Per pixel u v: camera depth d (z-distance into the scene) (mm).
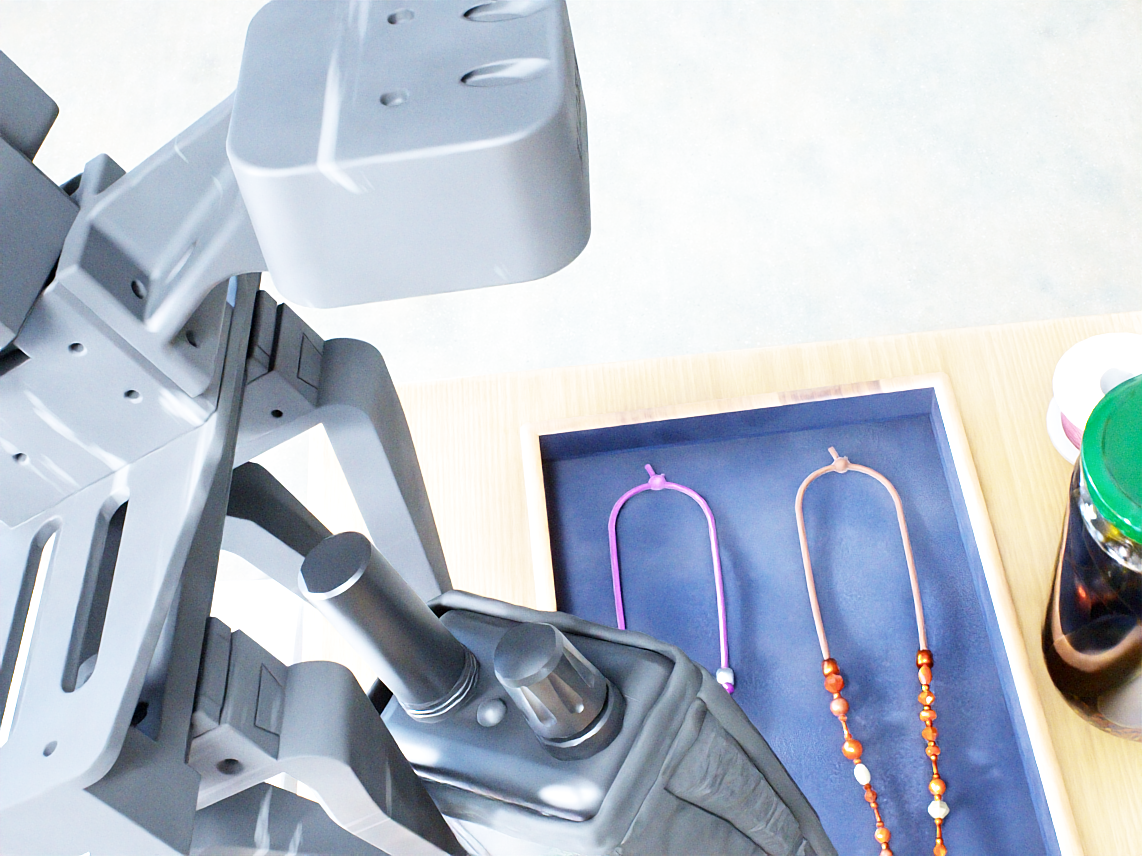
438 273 268
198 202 286
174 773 284
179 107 2245
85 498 310
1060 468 883
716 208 2066
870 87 2161
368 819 323
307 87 268
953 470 867
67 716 274
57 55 2323
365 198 259
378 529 381
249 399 360
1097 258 1974
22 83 290
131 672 272
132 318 286
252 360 353
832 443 899
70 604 293
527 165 256
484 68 265
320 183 257
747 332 1955
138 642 275
